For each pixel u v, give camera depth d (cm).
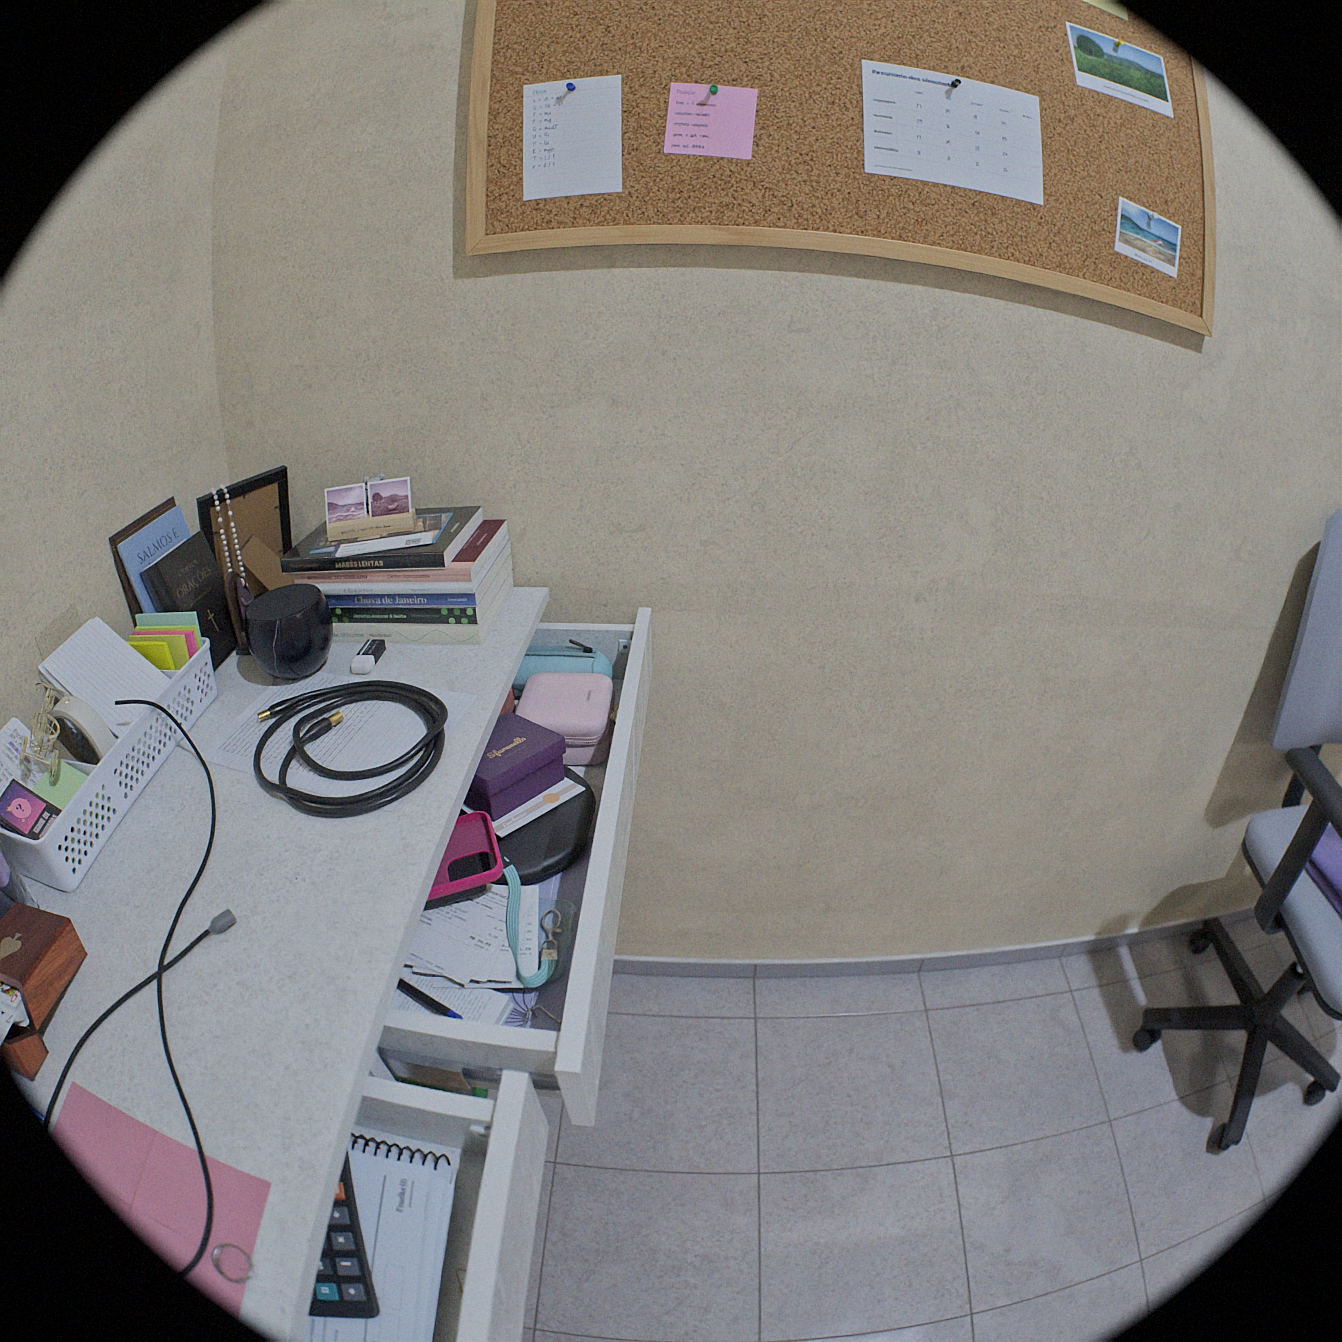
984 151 57.6
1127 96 49.7
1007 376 72.6
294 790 51.1
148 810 48.9
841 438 77.8
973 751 99.1
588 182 62.4
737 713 96.7
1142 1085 94.4
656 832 108.0
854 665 92.5
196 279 62.8
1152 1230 67.2
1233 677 91.4
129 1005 32.2
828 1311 67.9
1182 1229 64.9
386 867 47.0
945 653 91.2
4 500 39.4
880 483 80.3
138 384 57.5
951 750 99.0
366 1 47.3
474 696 66.1
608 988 50.8
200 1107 27.7
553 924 55.8
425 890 46.6
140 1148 23.5
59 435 46.0
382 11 48.7
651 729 98.4
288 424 77.1
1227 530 79.4
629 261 68.3
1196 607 85.8
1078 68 49.1
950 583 86.2
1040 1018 112.4
